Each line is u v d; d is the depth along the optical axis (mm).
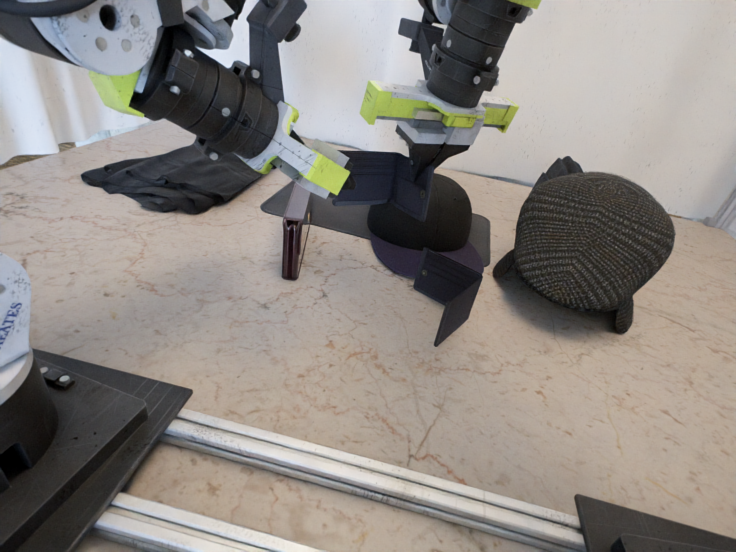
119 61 225
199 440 313
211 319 447
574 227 527
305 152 311
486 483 338
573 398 435
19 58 652
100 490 264
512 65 911
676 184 983
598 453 381
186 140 907
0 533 226
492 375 444
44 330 399
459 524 307
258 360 409
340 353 435
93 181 667
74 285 459
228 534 260
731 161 937
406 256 611
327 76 992
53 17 194
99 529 262
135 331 416
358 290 536
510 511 305
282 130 333
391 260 600
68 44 201
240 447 309
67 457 264
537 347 497
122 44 224
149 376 373
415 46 443
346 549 281
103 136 1333
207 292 484
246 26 972
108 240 541
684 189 982
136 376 340
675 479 372
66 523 247
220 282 504
